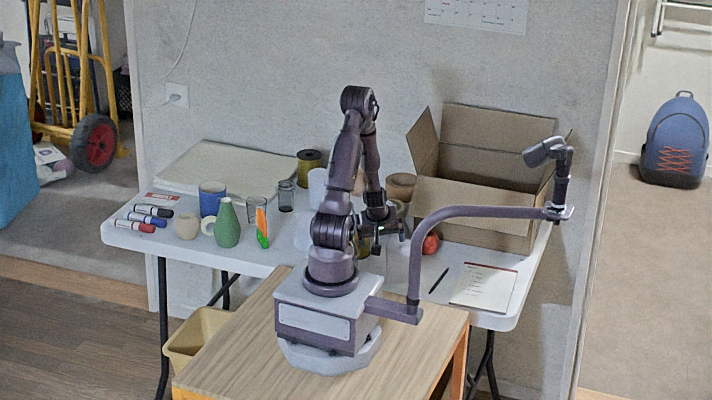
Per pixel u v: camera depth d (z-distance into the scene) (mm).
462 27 2926
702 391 3489
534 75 2916
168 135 3446
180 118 3399
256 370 2293
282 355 2345
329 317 2231
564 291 3192
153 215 2968
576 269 3144
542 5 2820
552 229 3111
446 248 2850
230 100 3301
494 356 3390
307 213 3006
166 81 3353
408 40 3000
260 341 2390
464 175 3053
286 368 2303
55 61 5037
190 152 3269
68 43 5009
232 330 2426
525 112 2975
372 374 2292
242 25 3166
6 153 4293
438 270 2745
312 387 2245
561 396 3354
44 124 4849
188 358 3006
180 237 2832
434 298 2623
